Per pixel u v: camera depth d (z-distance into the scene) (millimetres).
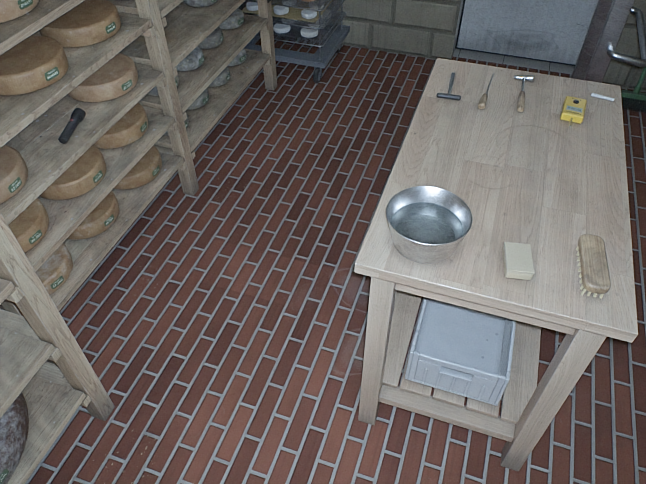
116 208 2263
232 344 2138
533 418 1544
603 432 1879
